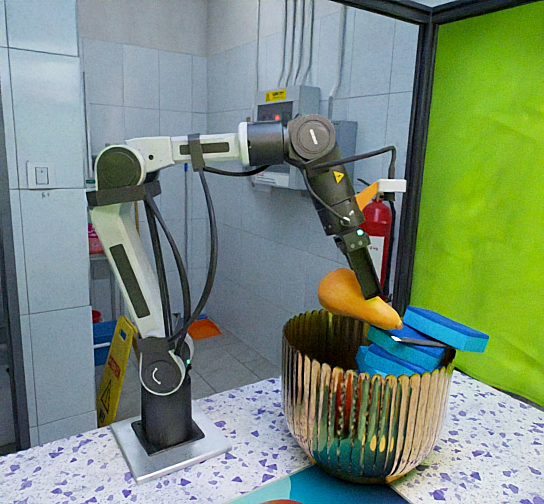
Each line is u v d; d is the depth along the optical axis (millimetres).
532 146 809
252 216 3001
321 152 577
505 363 888
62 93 1393
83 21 2876
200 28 3297
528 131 814
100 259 2988
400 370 608
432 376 561
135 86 3127
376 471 582
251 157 590
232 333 3390
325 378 568
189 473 633
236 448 690
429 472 653
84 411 1627
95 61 2959
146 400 672
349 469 589
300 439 623
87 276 1541
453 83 931
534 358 848
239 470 643
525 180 823
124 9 2994
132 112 3149
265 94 2514
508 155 851
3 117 1319
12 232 1388
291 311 2708
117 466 641
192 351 706
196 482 616
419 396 559
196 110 3401
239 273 3219
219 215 3410
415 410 562
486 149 884
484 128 882
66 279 1505
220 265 3467
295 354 605
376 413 554
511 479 646
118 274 621
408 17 888
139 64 3113
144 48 3111
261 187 2876
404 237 1028
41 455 657
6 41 1289
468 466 669
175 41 3217
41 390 1530
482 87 875
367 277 596
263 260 2929
